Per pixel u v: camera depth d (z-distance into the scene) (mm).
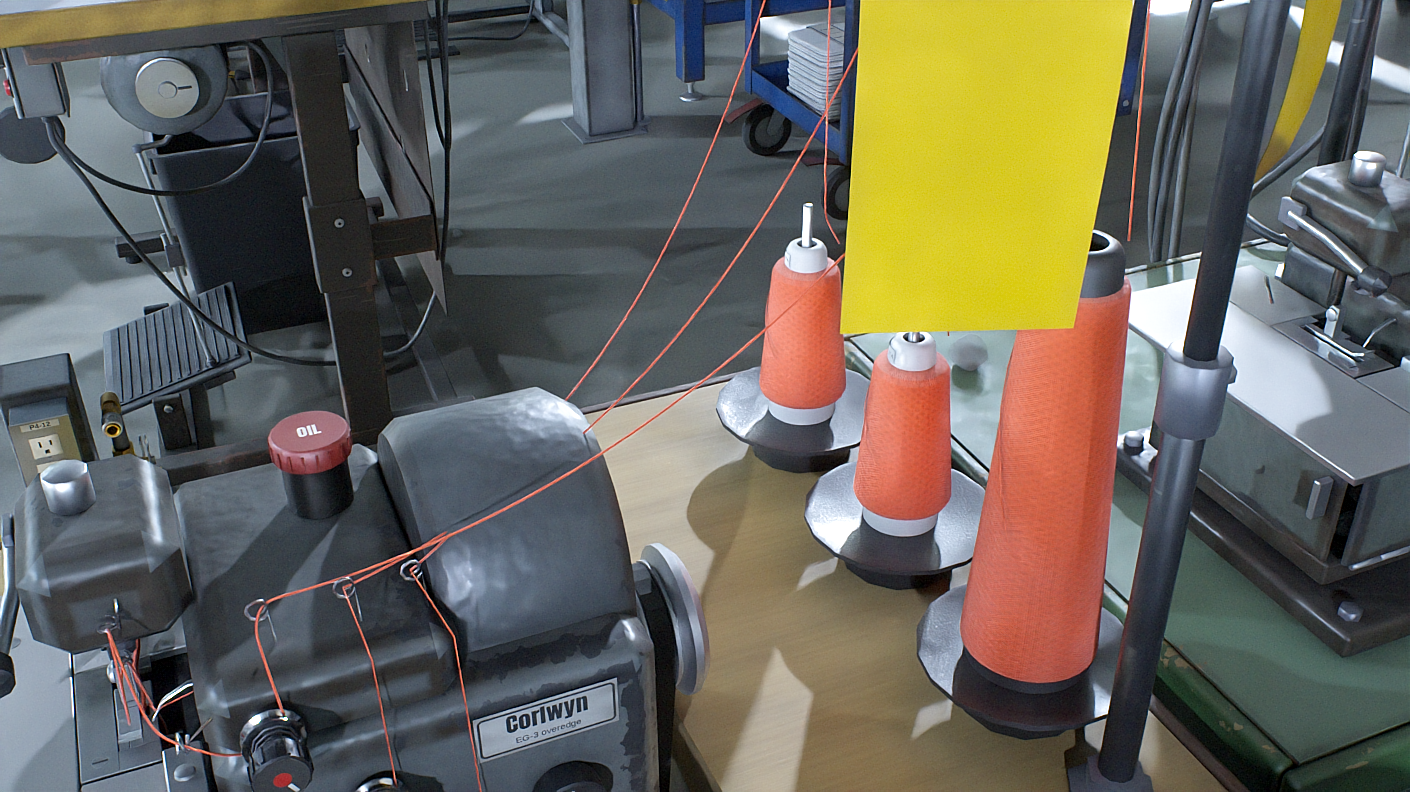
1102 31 462
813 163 2904
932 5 455
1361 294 790
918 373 736
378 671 495
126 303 2723
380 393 2218
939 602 731
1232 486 793
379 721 505
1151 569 579
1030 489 623
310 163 1998
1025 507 628
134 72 2011
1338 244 725
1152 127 3466
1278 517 764
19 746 527
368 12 1923
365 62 2579
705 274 2805
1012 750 685
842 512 802
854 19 2737
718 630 762
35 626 488
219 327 2165
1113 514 848
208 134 2606
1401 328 768
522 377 2471
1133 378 982
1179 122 1143
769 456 889
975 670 690
